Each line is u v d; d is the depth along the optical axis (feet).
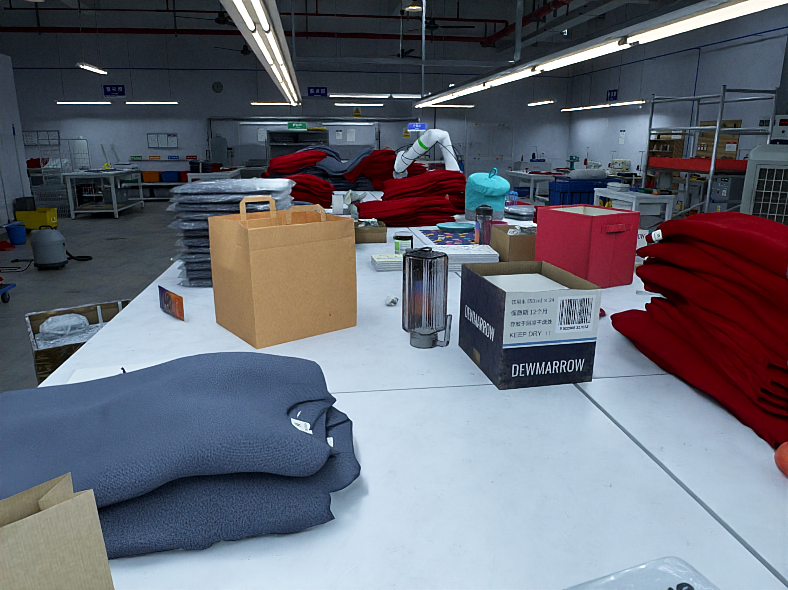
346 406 3.803
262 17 7.572
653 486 2.924
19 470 2.519
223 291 5.157
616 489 2.901
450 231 10.993
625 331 4.860
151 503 2.488
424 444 3.333
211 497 2.492
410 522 2.647
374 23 42.281
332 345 4.929
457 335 5.200
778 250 3.697
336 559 2.406
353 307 5.378
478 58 45.901
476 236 8.739
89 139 43.437
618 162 38.767
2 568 1.396
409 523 2.640
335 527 2.608
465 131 47.162
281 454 2.533
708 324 4.028
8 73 27.556
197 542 2.402
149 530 2.386
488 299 4.179
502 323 3.939
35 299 16.839
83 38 41.499
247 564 2.371
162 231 29.403
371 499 2.816
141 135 43.900
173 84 43.241
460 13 42.934
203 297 6.392
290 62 12.656
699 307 4.160
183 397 2.890
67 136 43.152
